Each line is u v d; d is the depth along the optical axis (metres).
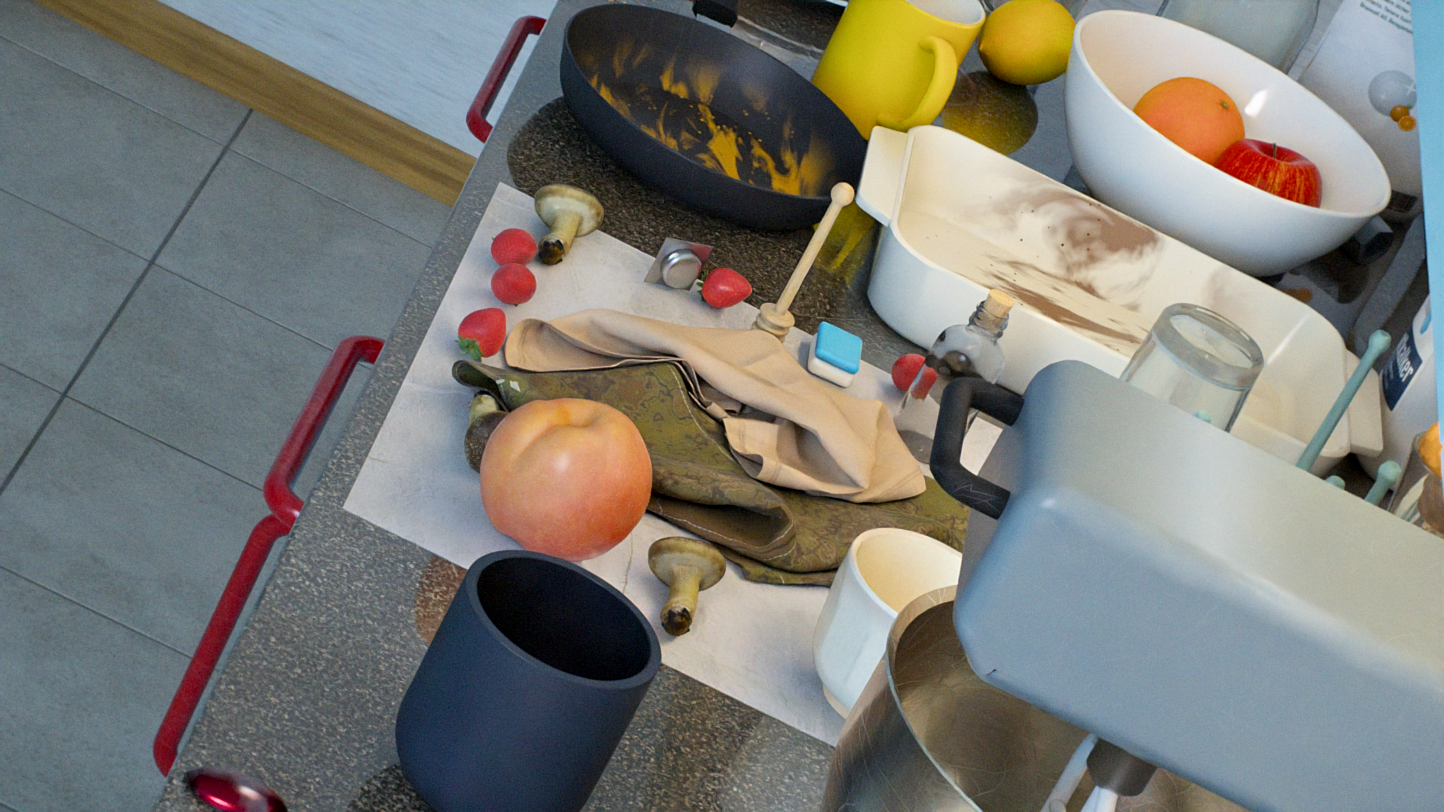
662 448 1.989
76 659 3.257
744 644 1.885
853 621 1.836
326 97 4.205
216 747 1.627
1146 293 2.407
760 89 2.389
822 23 2.587
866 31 2.428
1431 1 1.404
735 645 1.880
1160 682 1.470
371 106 4.214
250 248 3.966
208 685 3.310
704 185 2.220
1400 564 1.522
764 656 1.884
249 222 4.010
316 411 2.028
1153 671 1.469
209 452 3.613
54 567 3.352
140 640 3.320
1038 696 1.481
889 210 2.247
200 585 3.428
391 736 1.690
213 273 3.890
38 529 3.388
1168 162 2.419
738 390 2.033
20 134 3.948
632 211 2.224
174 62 4.210
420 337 1.993
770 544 1.944
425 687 1.633
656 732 1.787
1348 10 2.692
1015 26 2.611
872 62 2.430
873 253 2.324
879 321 2.250
